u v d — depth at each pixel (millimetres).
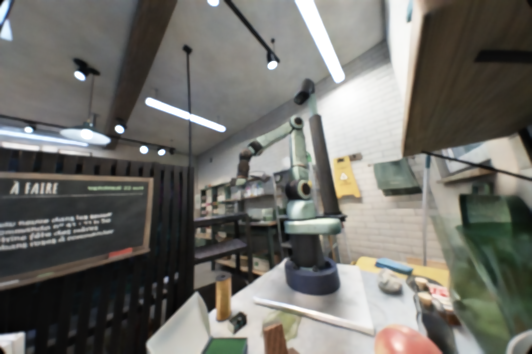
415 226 1616
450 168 1029
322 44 1608
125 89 2009
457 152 1012
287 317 371
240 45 1773
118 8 1412
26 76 1961
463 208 760
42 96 2282
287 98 2707
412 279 430
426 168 1229
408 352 207
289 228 492
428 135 319
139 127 3209
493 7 98
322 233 445
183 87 2277
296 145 591
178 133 3560
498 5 97
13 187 801
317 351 290
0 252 742
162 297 1149
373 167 1769
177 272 1307
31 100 2334
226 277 411
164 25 1381
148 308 1087
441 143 388
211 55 1855
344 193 1976
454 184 893
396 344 217
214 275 2727
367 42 1922
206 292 1862
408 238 1643
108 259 945
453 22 106
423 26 107
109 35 1605
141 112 2757
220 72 2080
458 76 158
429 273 988
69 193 922
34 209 833
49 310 819
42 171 884
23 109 2493
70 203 918
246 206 3328
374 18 1684
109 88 2224
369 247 1840
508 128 328
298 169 543
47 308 816
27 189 829
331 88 2297
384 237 1760
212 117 3047
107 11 1427
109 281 981
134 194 1122
